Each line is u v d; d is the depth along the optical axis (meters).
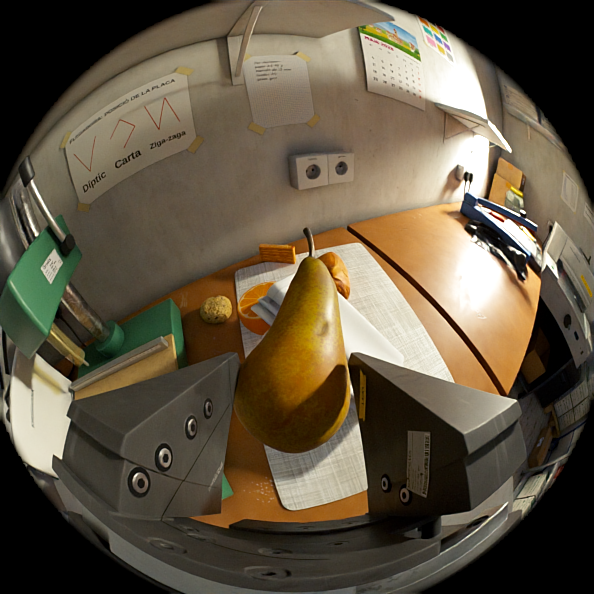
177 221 0.391
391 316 0.386
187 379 0.061
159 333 0.341
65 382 0.221
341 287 0.374
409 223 0.615
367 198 0.587
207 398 0.066
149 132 0.212
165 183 0.316
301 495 0.204
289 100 0.284
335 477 0.219
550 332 0.655
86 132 0.102
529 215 0.690
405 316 0.382
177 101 0.190
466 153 0.567
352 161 0.424
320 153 0.404
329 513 0.179
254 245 0.541
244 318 0.327
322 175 0.427
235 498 0.200
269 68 0.200
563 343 0.386
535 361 0.628
